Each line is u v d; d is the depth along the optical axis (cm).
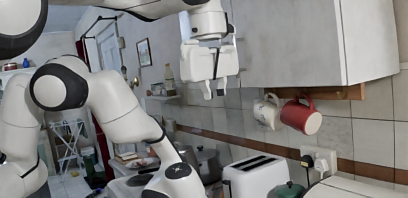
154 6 62.8
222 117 170.1
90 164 474.9
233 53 76.4
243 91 149.3
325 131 111.0
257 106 100.2
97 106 68.9
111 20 337.1
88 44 475.7
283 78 84.9
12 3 26.3
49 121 565.2
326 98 82.9
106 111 69.0
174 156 86.5
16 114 65.4
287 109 88.5
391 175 90.6
